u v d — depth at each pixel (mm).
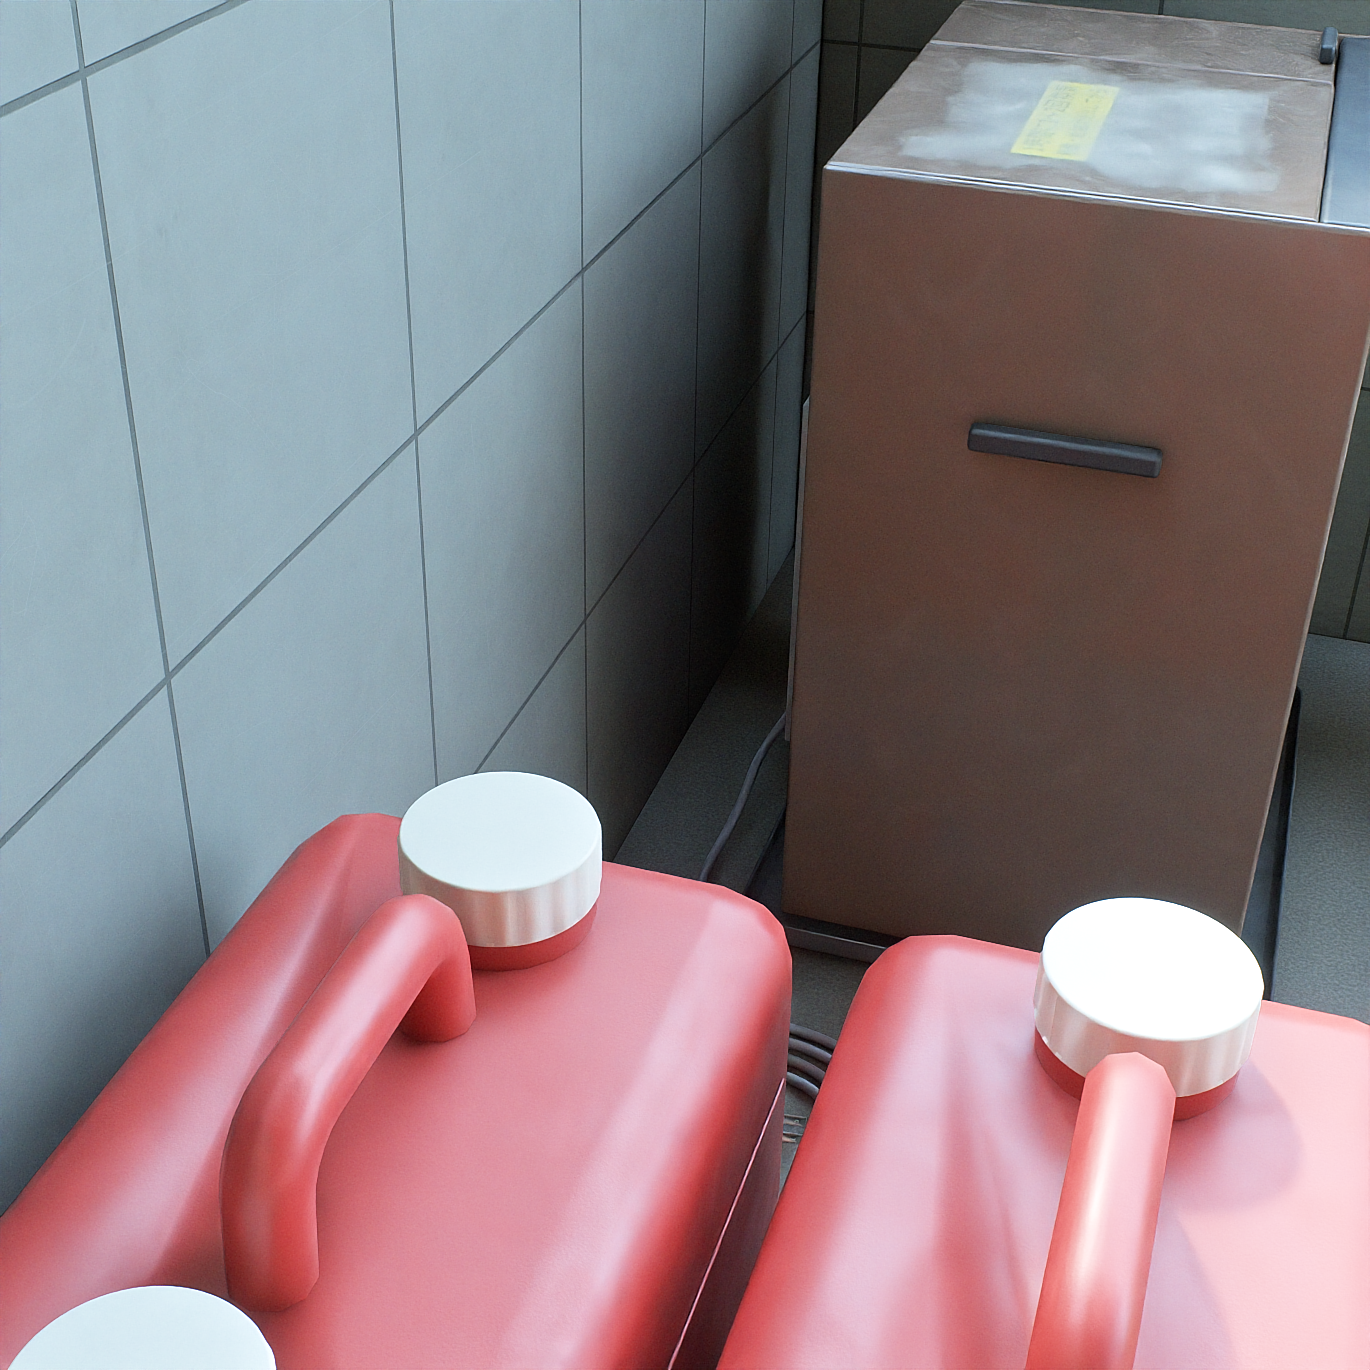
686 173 1116
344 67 696
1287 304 879
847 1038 612
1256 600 957
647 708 1242
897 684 1045
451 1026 588
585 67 929
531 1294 511
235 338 656
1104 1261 451
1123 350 913
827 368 964
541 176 899
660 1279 544
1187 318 896
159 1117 561
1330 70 1074
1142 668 995
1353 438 1391
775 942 650
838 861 1118
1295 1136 563
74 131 548
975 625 1012
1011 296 916
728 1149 599
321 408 727
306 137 678
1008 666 1019
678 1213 558
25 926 597
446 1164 548
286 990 608
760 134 1255
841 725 1069
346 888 651
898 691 1047
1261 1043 596
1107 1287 447
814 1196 546
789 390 1465
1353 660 1446
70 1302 505
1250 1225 534
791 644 1071
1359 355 880
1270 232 865
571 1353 503
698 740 1342
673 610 1260
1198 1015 557
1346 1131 565
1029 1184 546
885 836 1099
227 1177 492
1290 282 873
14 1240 525
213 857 709
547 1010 603
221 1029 593
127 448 604
